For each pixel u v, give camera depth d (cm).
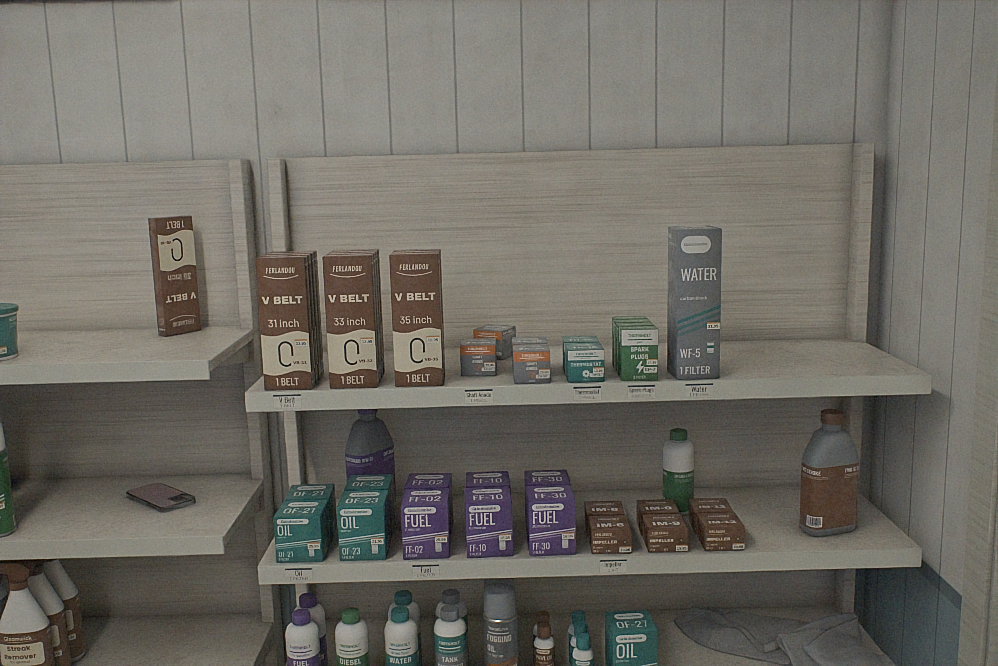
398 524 189.7
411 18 190.8
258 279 163.7
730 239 196.7
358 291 164.0
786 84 193.6
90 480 202.5
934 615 179.5
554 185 194.5
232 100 193.4
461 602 185.2
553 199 195.0
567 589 210.3
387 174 193.9
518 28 191.3
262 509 201.4
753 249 197.2
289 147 195.1
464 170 193.8
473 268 197.4
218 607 210.5
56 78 192.3
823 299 199.1
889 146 194.1
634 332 165.7
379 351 170.8
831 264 197.8
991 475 155.4
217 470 204.8
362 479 185.3
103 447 203.7
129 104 193.3
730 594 210.8
